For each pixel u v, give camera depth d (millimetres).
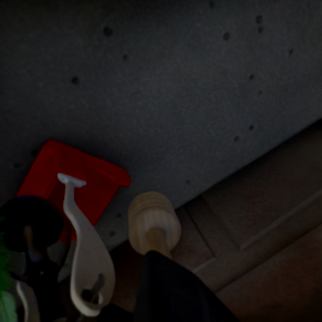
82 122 159
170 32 153
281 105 206
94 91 153
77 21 135
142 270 58
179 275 60
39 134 153
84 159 158
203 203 250
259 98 196
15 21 126
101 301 88
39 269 108
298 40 185
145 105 167
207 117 187
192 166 203
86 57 144
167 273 57
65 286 242
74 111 154
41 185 161
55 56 138
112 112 162
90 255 101
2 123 144
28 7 125
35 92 143
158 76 162
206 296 59
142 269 58
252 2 162
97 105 157
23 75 137
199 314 52
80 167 147
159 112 173
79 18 134
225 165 214
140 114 169
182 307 50
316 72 203
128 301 210
